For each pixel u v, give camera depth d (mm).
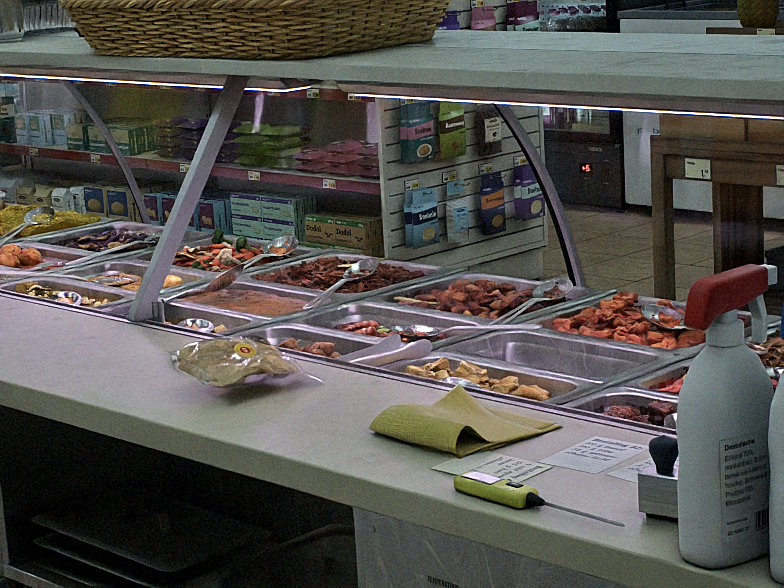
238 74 2585
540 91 2382
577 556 1682
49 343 2547
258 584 2194
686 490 1578
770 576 1558
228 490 2567
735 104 2168
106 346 2509
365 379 2258
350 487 1898
